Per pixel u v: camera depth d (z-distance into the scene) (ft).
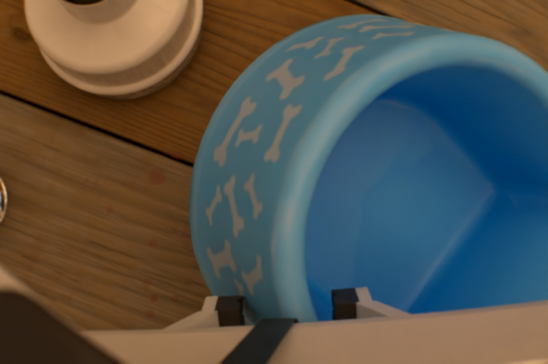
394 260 0.935
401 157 0.908
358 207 0.895
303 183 0.593
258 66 0.800
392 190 0.910
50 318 0.191
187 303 1.262
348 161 0.879
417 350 0.476
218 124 0.791
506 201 0.945
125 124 1.260
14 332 0.172
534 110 0.722
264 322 0.548
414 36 0.639
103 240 1.250
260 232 0.631
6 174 1.236
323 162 0.602
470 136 0.895
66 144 1.249
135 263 1.255
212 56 1.279
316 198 0.873
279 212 0.599
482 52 0.639
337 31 0.762
